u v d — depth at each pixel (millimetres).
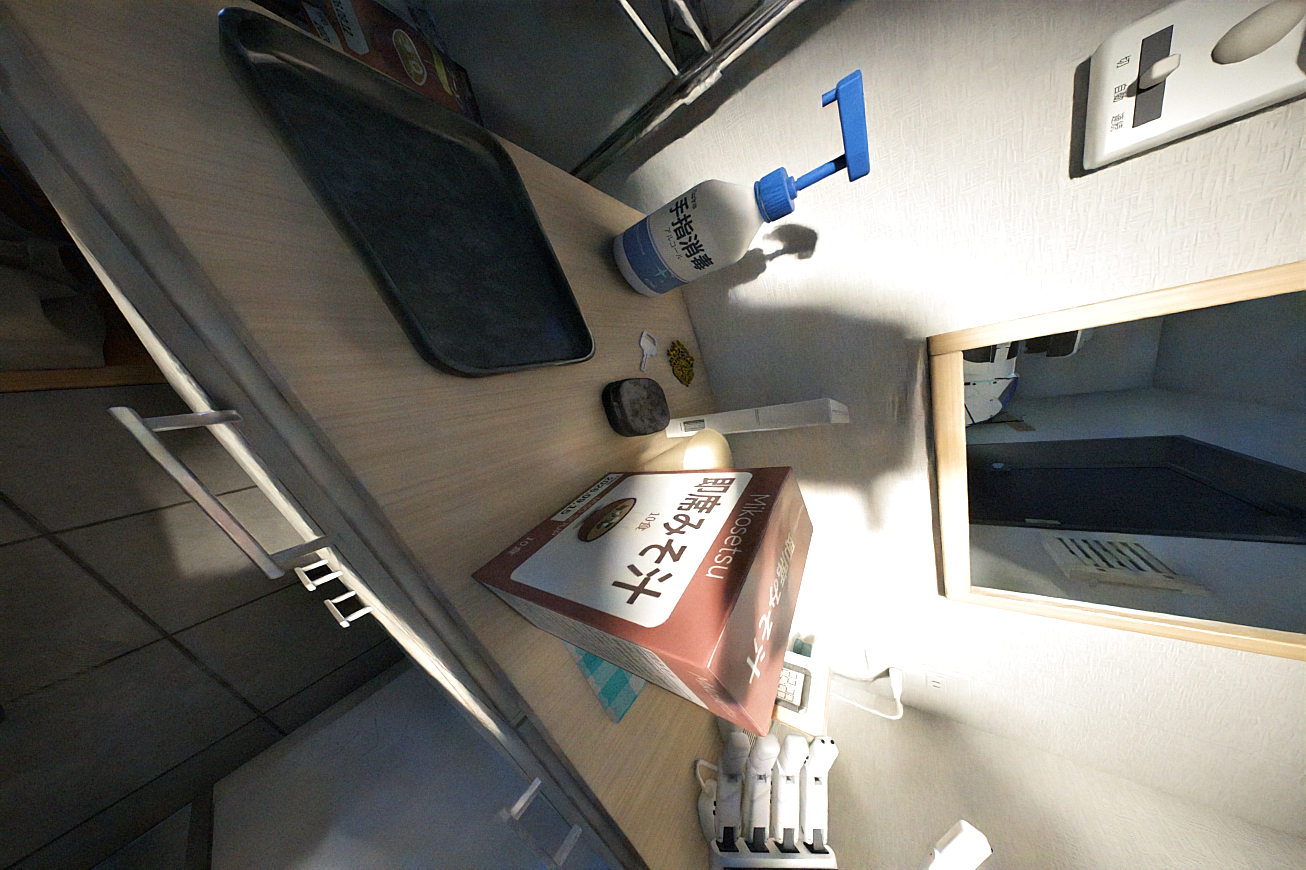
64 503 523
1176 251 206
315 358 125
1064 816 361
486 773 532
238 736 634
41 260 443
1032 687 386
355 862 452
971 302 264
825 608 496
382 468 138
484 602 166
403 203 151
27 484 502
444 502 156
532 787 280
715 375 412
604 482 228
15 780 476
